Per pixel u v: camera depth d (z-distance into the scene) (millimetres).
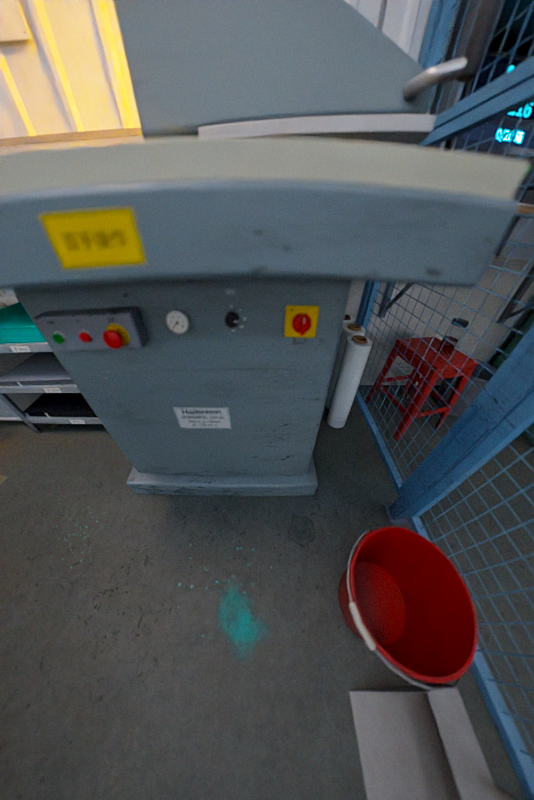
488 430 453
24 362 1018
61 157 170
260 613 614
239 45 354
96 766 394
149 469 833
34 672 492
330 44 331
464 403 1191
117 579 664
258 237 209
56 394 1137
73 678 490
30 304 406
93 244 206
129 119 673
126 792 372
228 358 509
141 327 434
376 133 375
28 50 562
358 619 414
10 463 980
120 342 405
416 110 357
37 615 579
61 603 605
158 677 503
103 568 685
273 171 184
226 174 185
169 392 569
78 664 510
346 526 812
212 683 499
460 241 208
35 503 840
